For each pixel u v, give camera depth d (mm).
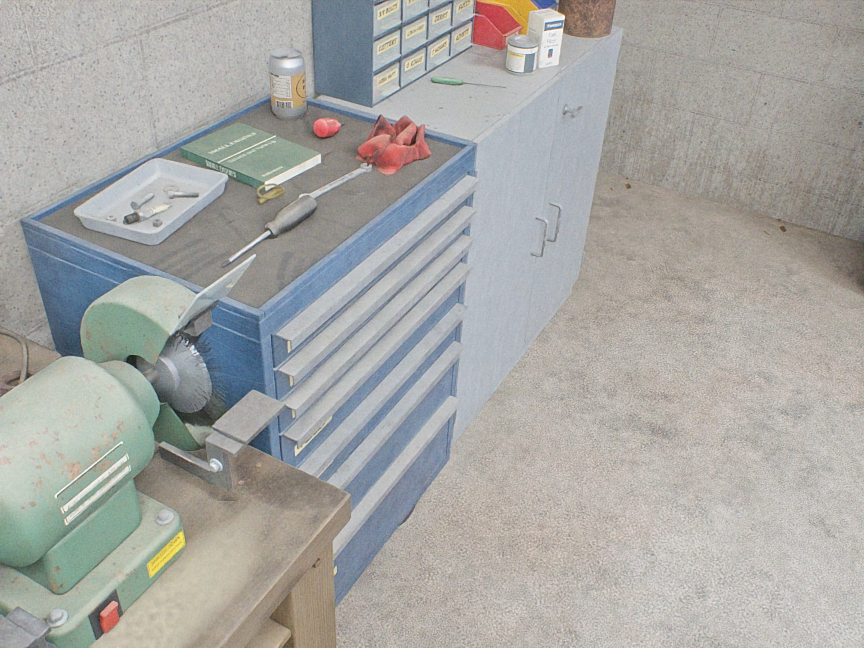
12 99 1244
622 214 3370
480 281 2021
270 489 971
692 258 3128
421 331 1623
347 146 1548
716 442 2360
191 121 1588
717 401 2498
